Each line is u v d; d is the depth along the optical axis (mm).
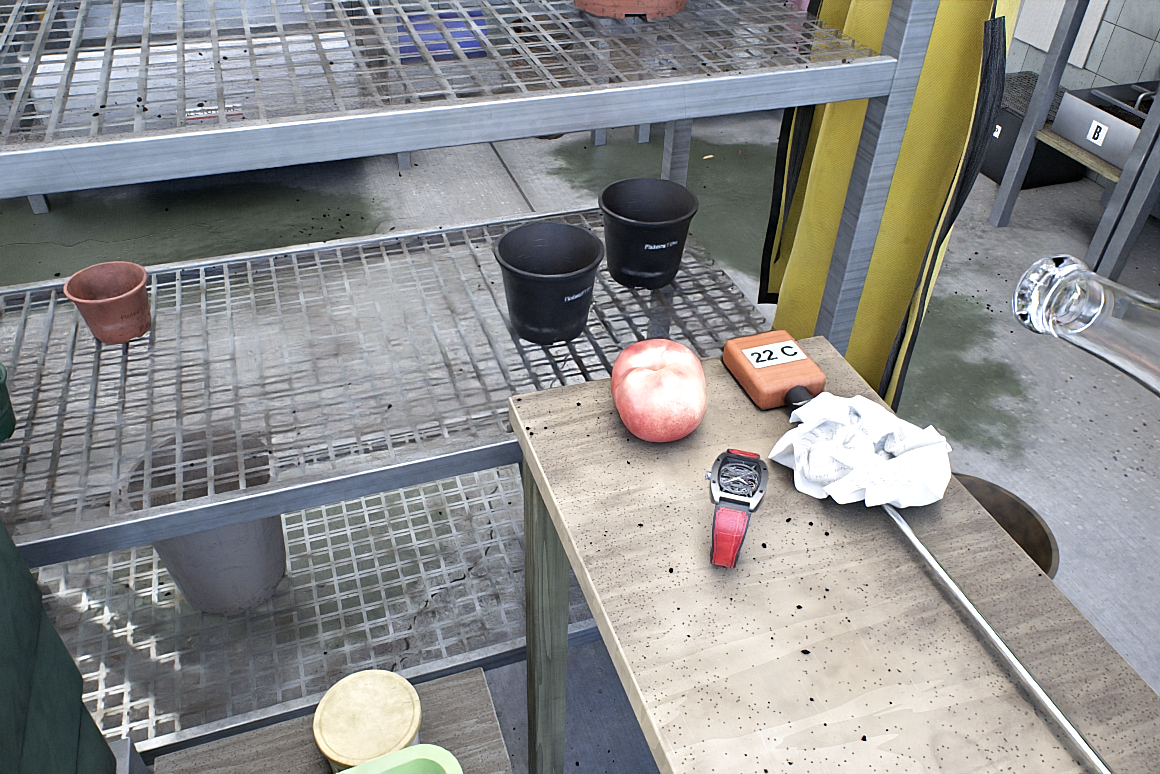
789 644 637
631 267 1167
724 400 846
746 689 608
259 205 2627
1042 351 2165
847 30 1007
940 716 596
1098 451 1890
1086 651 638
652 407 745
